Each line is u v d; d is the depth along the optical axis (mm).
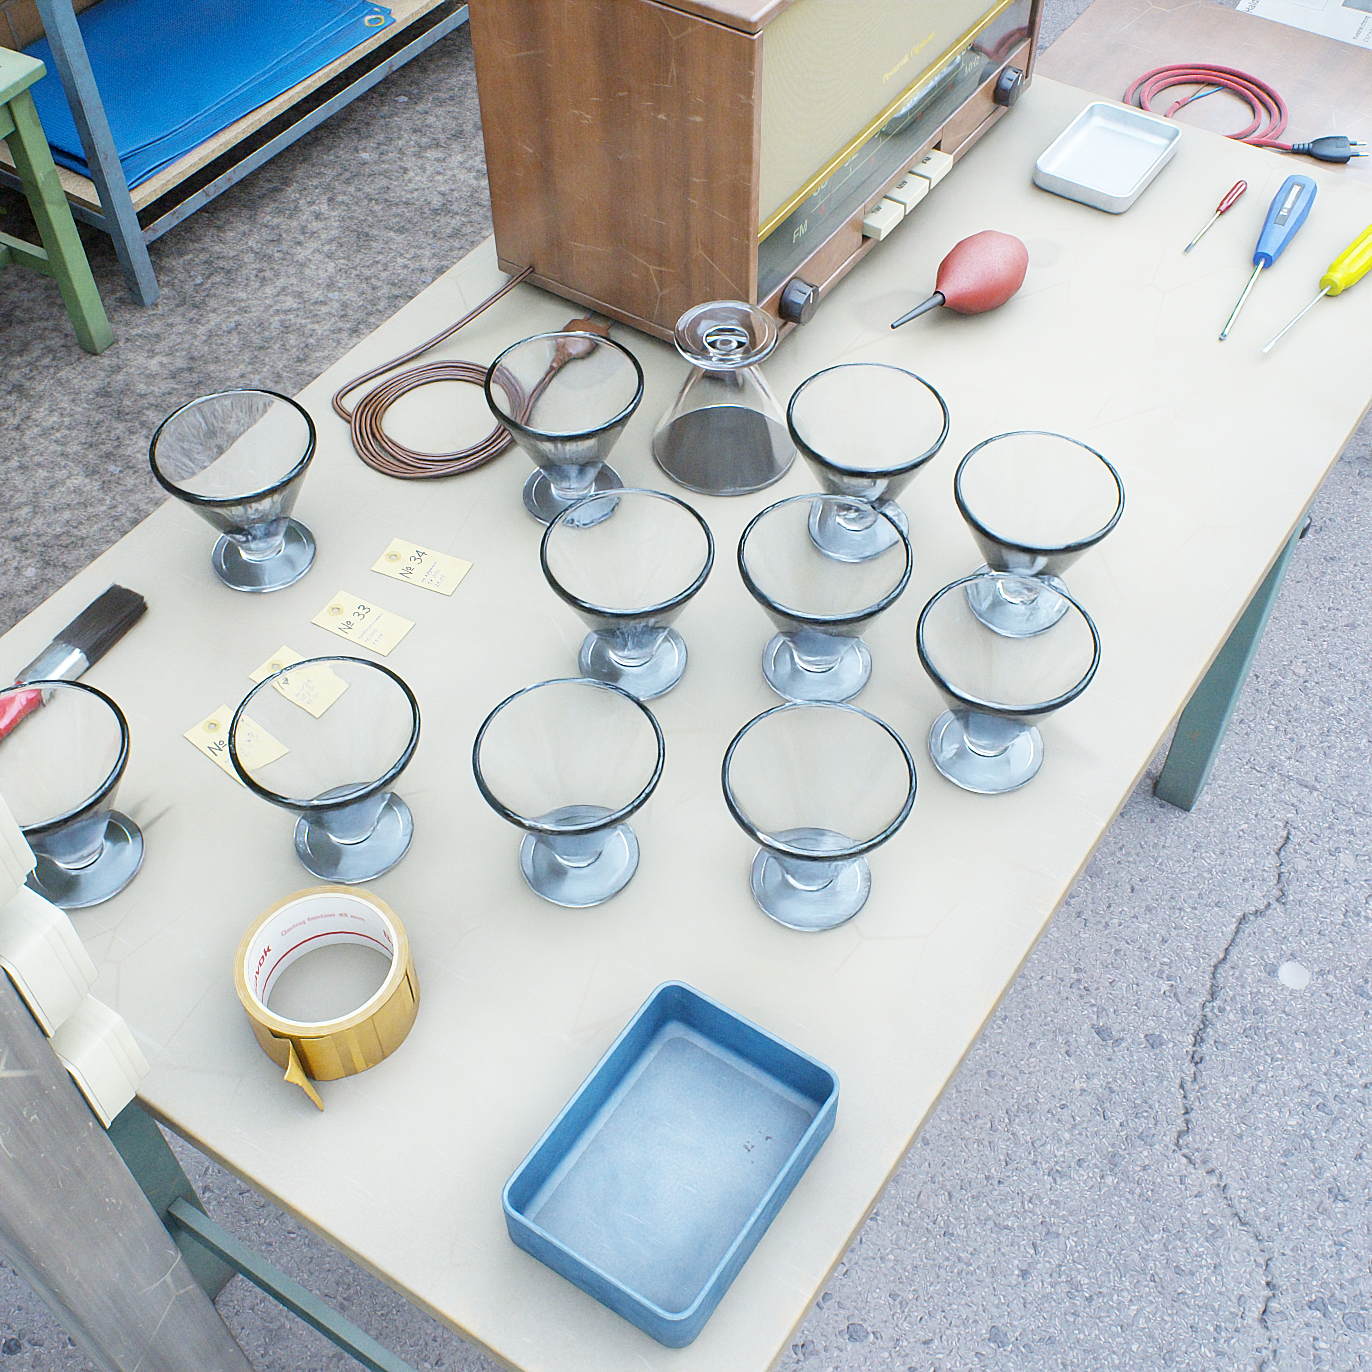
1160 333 1293
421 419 1237
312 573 1140
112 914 972
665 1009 909
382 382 1256
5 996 704
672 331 1261
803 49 1118
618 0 1081
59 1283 837
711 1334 820
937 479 1194
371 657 1093
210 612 1119
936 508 1175
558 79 1156
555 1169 867
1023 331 1295
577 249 1259
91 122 2295
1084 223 1381
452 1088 903
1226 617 1110
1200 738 1845
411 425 1233
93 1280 863
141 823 1012
